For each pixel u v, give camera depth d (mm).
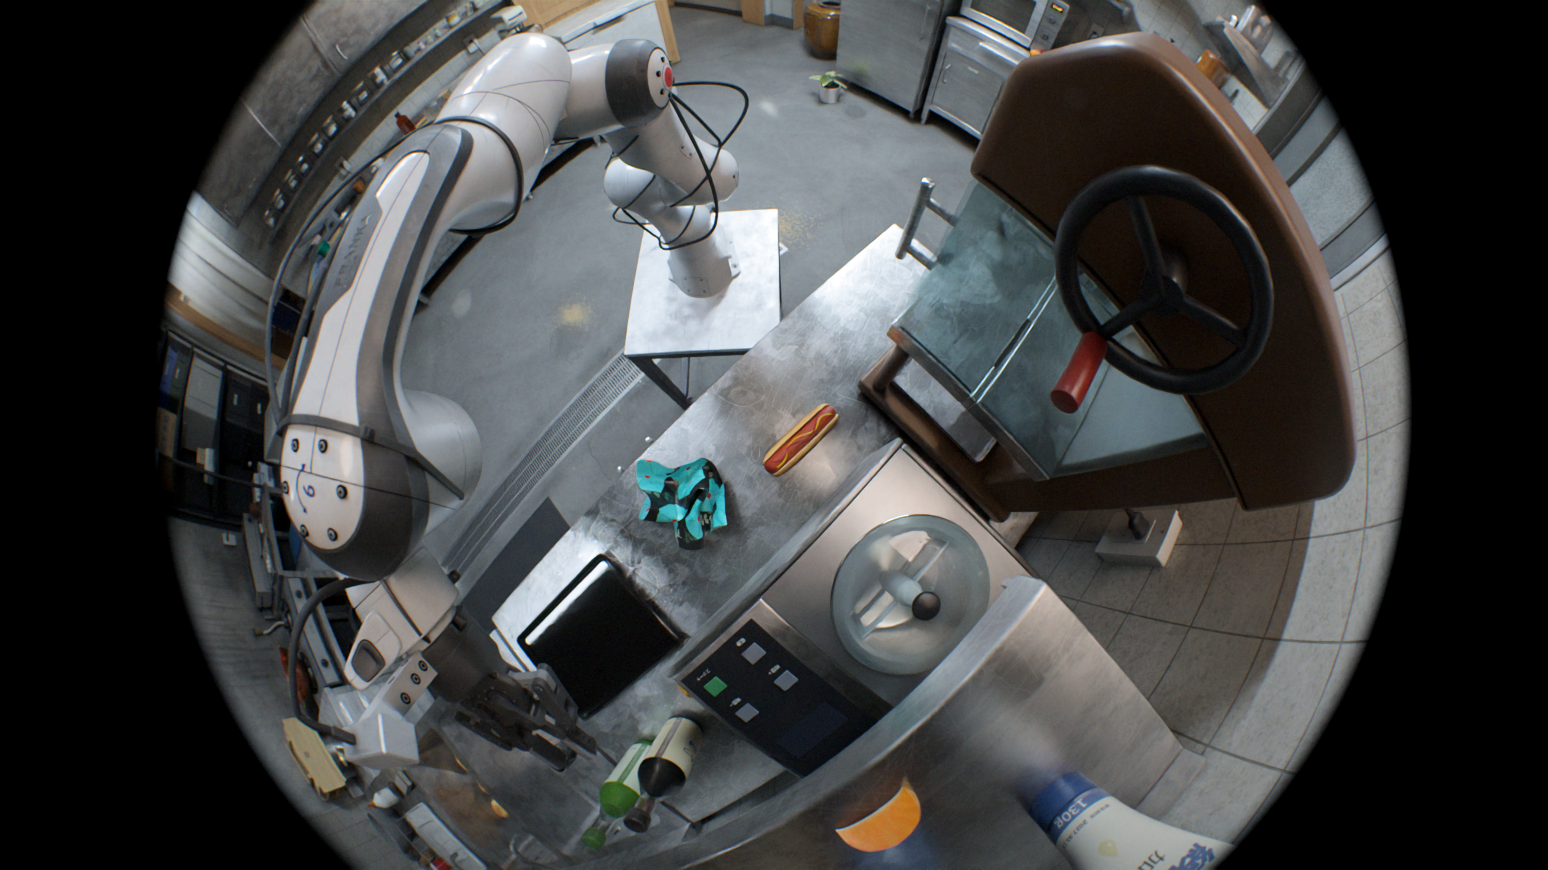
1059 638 130
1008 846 93
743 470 631
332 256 103
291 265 801
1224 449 139
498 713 187
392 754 59
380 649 121
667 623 570
